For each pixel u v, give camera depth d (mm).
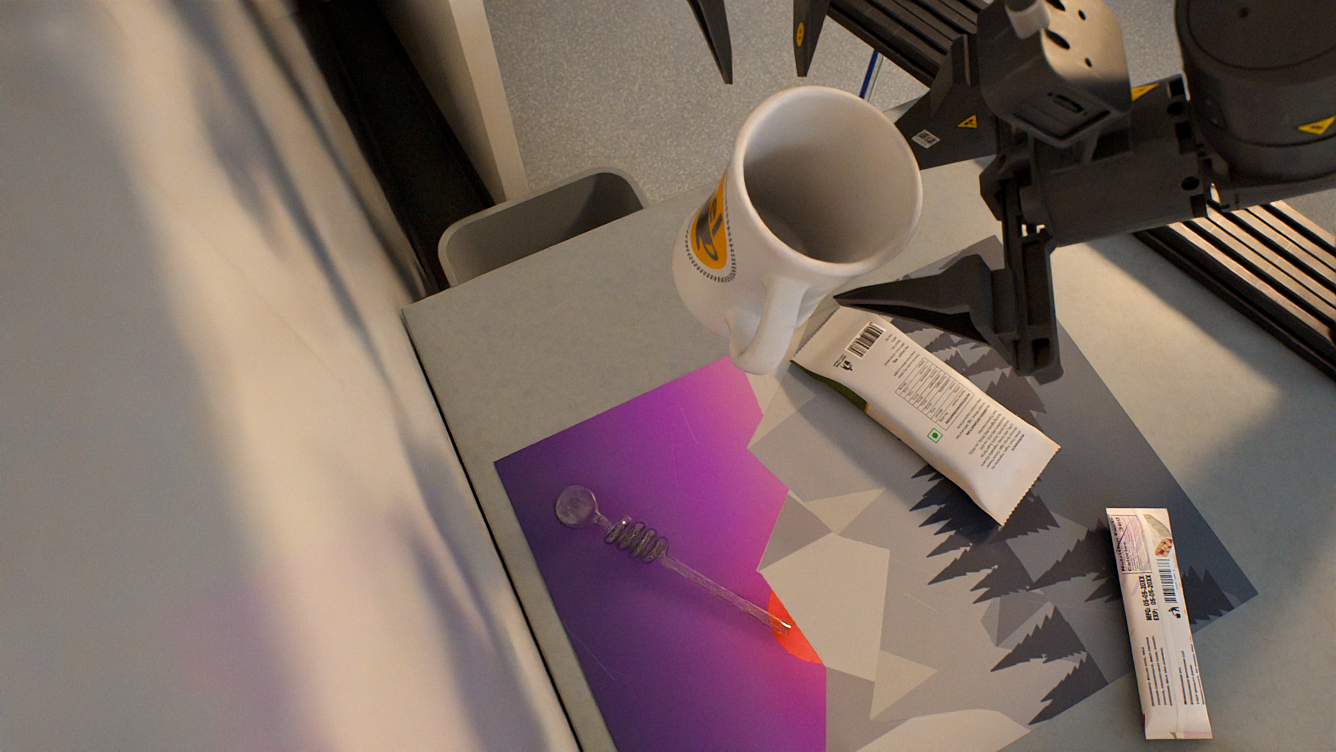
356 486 253
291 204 368
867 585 568
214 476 149
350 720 161
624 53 1905
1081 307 655
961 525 585
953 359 634
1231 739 535
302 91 676
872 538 581
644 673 544
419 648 240
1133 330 648
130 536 111
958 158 411
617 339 638
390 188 1672
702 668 546
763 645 552
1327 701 545
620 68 1888
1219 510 593
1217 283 651
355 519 234
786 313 365
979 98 372
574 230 1394
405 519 306
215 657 120
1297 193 303
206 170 243
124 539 110
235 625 131
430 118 1826
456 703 255
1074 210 331
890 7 732
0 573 83
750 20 1949
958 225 682
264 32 583
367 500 259
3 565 84
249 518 156
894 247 356
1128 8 1985
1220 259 638
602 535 579
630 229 676
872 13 729
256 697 127
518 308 646
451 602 323
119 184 166
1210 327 650
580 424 610
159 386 142
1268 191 303
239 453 166
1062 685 545
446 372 625
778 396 621
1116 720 539
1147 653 541
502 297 650
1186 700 531
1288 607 568
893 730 533
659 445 604
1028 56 266
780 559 574
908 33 721
